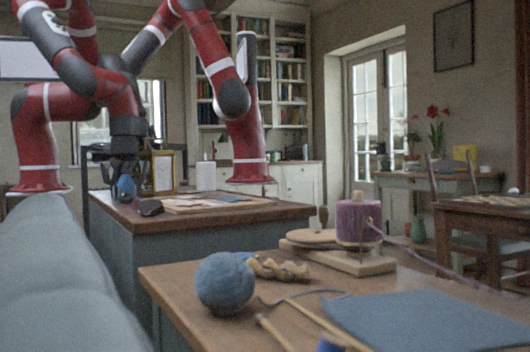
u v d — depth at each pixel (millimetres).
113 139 1210
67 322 299
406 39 4071
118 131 1202
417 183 3377
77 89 1117
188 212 969
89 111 1586
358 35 4677
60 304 333
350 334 505
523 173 3021
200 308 605
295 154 5626
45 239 624
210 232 954
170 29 1695
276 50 5244
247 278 558
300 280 696
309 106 5425
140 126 1242
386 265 747
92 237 1632
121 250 1014
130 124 1211
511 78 3181
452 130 3655
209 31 1582
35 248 559
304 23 5408
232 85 1594
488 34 3330
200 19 1578
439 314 547
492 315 539
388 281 702
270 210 1004
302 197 5195
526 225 1642
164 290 690
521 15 2961
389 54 4695
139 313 891
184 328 563
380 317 543
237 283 546
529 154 2946
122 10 4678
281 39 5261
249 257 756
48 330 287
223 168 4750
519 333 485
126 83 1204
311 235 878
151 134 1430
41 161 1608
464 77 3532
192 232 936
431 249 3368
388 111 4741
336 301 603
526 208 1698
